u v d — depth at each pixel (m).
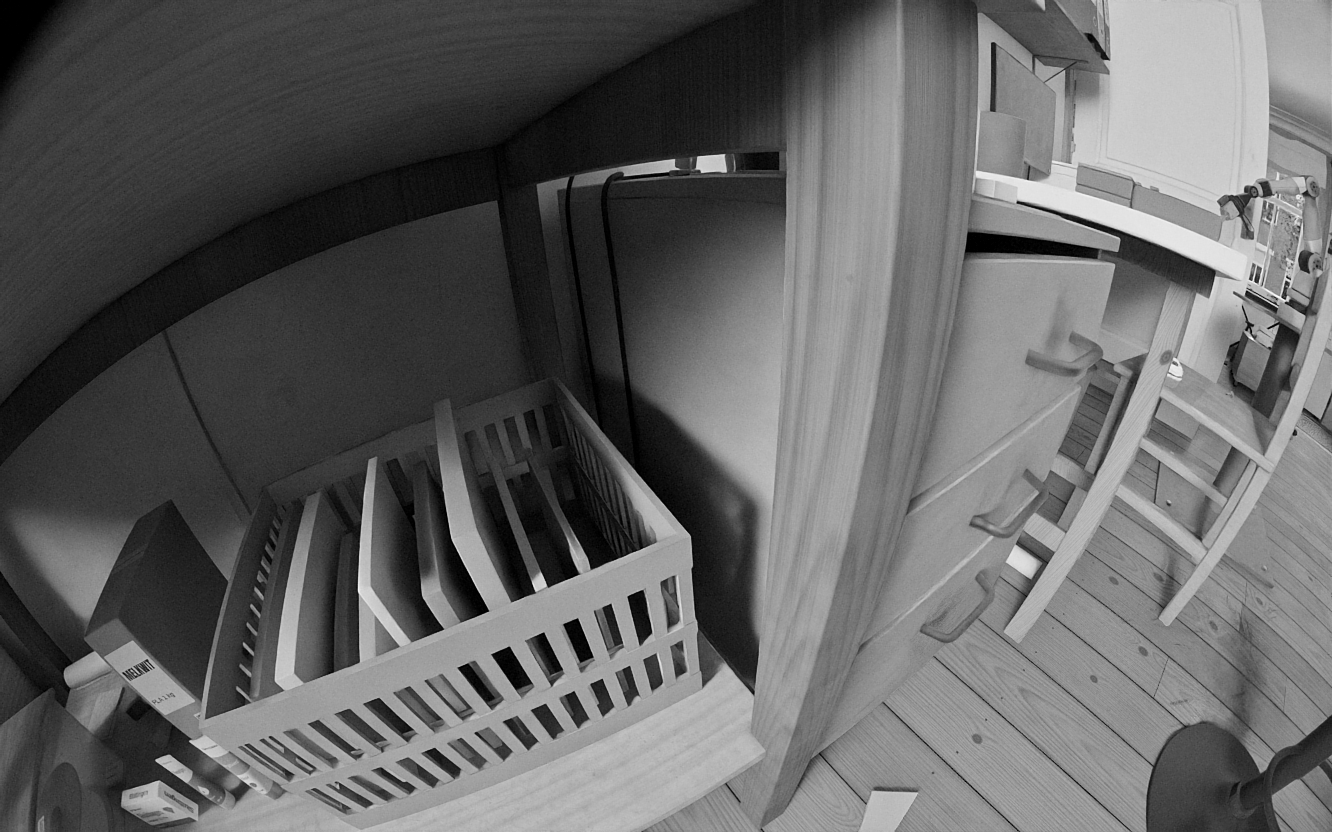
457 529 0.237
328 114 0.126
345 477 0.402
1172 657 0.614
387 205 0.390
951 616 0.564
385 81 0.117
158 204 0.094
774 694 0.293
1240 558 0.754
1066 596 0.793
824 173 0.116
